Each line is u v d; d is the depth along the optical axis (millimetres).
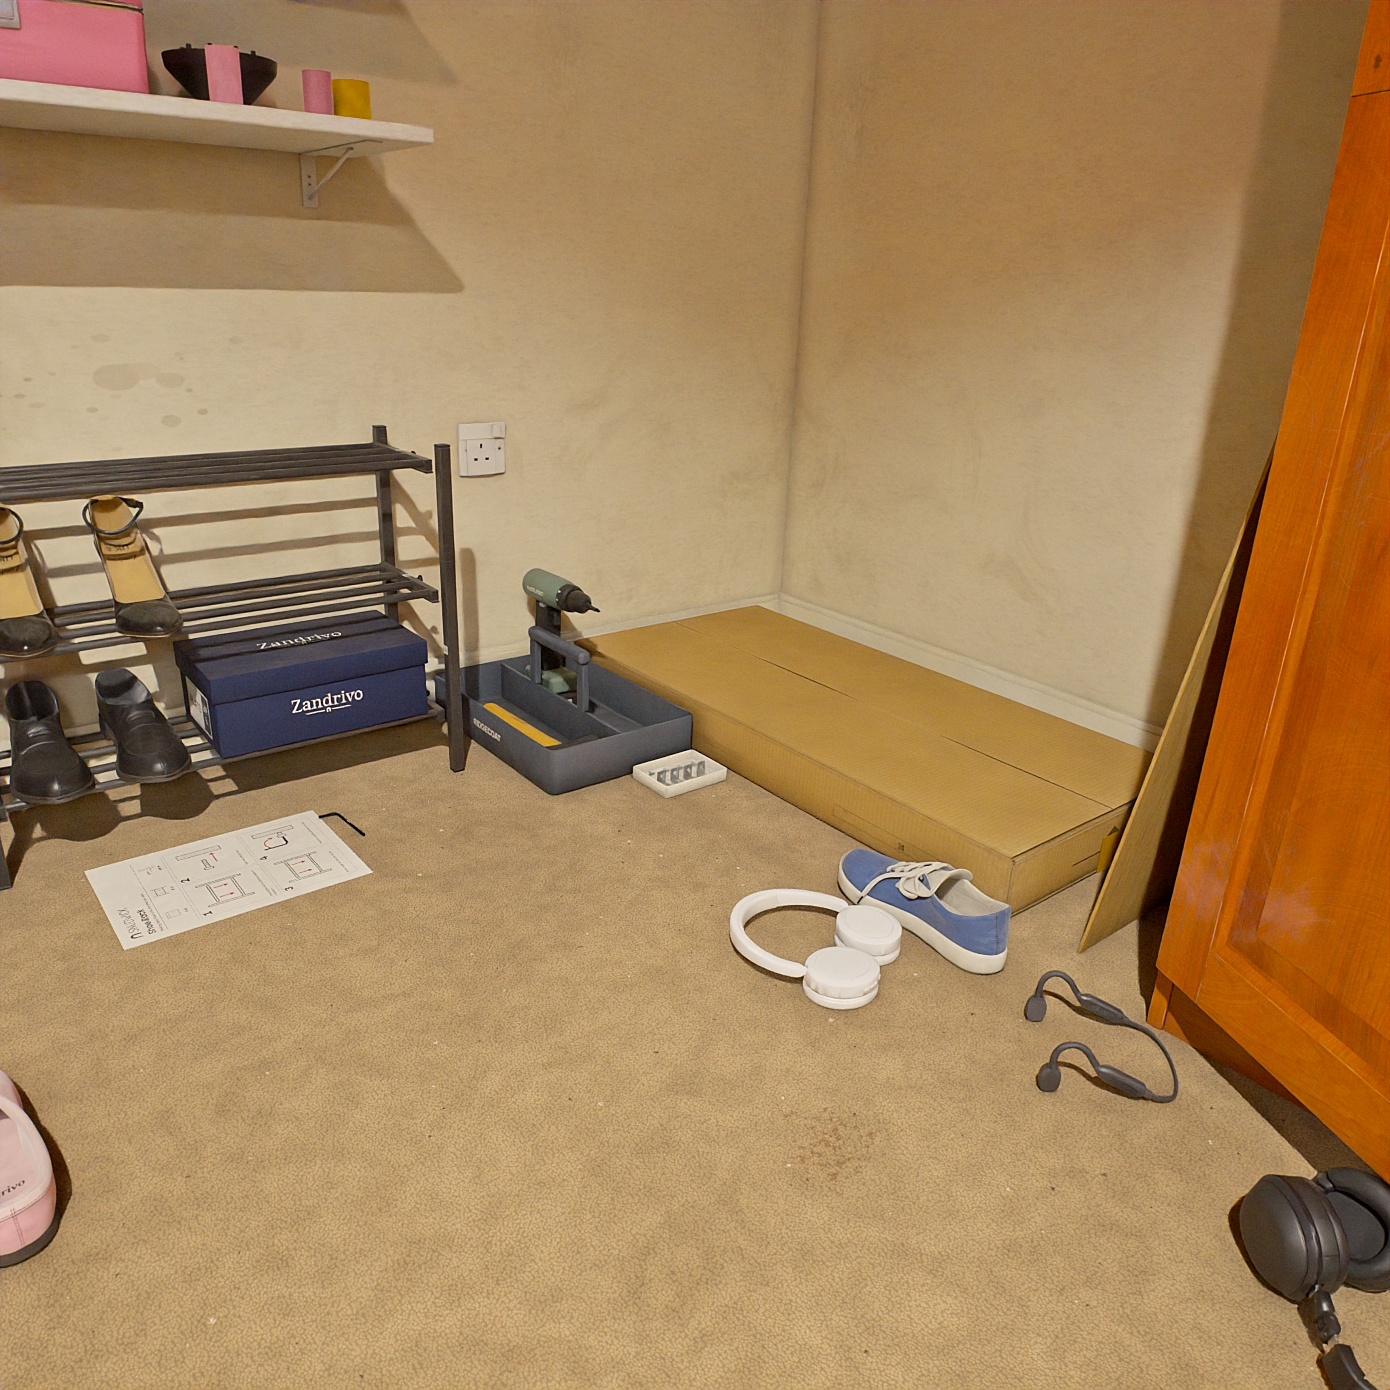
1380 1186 827
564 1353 760
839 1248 855
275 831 1452
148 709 1412
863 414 2055
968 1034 1112
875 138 1901
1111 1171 941
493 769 1666
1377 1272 800
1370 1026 839
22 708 1452
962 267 1813
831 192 2006
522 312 1762
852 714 1700
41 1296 779
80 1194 869
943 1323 794
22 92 1056
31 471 1341
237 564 1600
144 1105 967
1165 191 1518
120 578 1381
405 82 1534
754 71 1894
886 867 1333
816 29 1948
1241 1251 863
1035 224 1690
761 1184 914
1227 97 1425
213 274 1457
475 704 1726
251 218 1465
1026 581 1840
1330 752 865
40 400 1375
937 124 1794
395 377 1663
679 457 2059
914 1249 856
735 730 1664
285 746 1488
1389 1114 823
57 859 1360
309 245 1523
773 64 1914
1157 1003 1123
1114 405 1648
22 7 1067
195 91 1284
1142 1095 1014
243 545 1597
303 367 1571
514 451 1834
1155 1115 1009
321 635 1569
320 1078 1012
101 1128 938
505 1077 1025
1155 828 1224
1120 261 1592
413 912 1284
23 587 1320
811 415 2165
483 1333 771
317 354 1578
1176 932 1060
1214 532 1564
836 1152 952
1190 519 1589
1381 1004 827
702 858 1434
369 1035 1073
